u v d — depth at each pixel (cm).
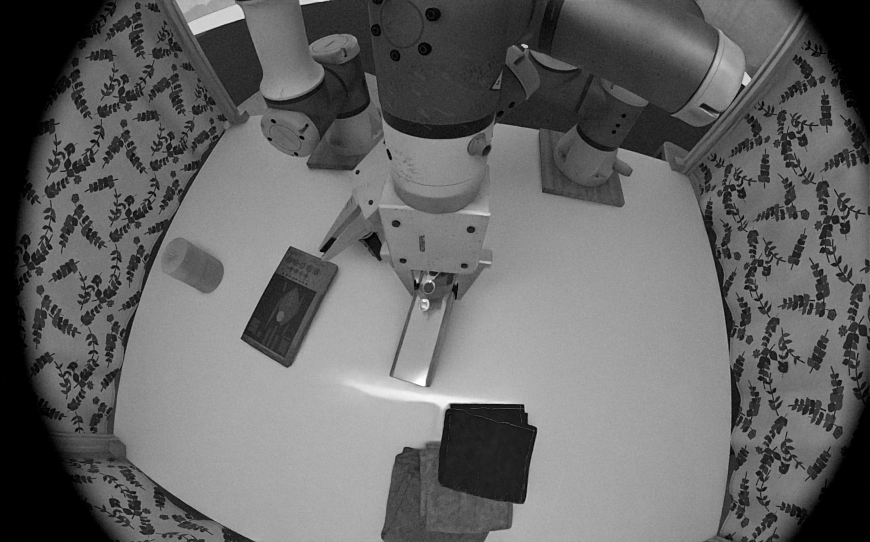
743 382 35.6
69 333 22.7
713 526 26.6
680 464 32.5
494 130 57.6
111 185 31.0
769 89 29.4
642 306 43.2
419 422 35.9
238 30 260.8
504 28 8.9
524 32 11.9
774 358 29.1
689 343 40.6
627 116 36.2
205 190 50.5
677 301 43.6
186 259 34.0
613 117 37.2
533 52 34.5
